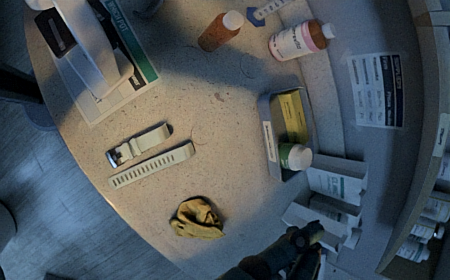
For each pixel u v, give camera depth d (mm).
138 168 254
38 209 668
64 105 181
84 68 179
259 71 363
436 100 99
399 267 248
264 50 364
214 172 337
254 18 329
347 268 773
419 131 232
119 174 240
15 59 444
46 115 559
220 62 310
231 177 360
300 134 403
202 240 344
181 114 286
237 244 403
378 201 429
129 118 242
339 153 483
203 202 320
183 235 302
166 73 260
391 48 211
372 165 407
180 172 299
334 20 286
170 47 256
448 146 157
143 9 216
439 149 104
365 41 256
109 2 180
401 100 250
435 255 163
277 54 361
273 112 399
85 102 199
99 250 937
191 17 264
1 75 198
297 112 387
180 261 320
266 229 456
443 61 61
